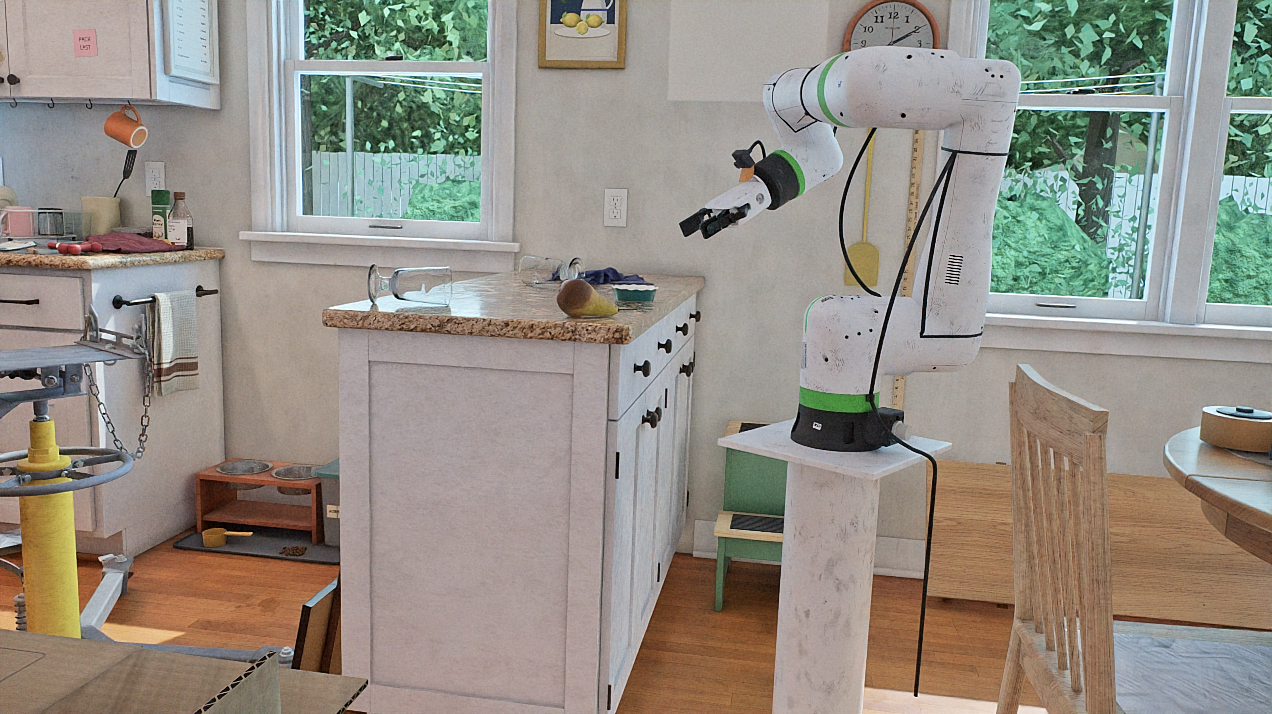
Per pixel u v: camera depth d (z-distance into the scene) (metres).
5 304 2.715
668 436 2.574
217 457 3.326
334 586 2.023
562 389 1.741
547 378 1.743
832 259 2.909
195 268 3.139
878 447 1.626
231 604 2.614
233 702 0.325
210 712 0.312
